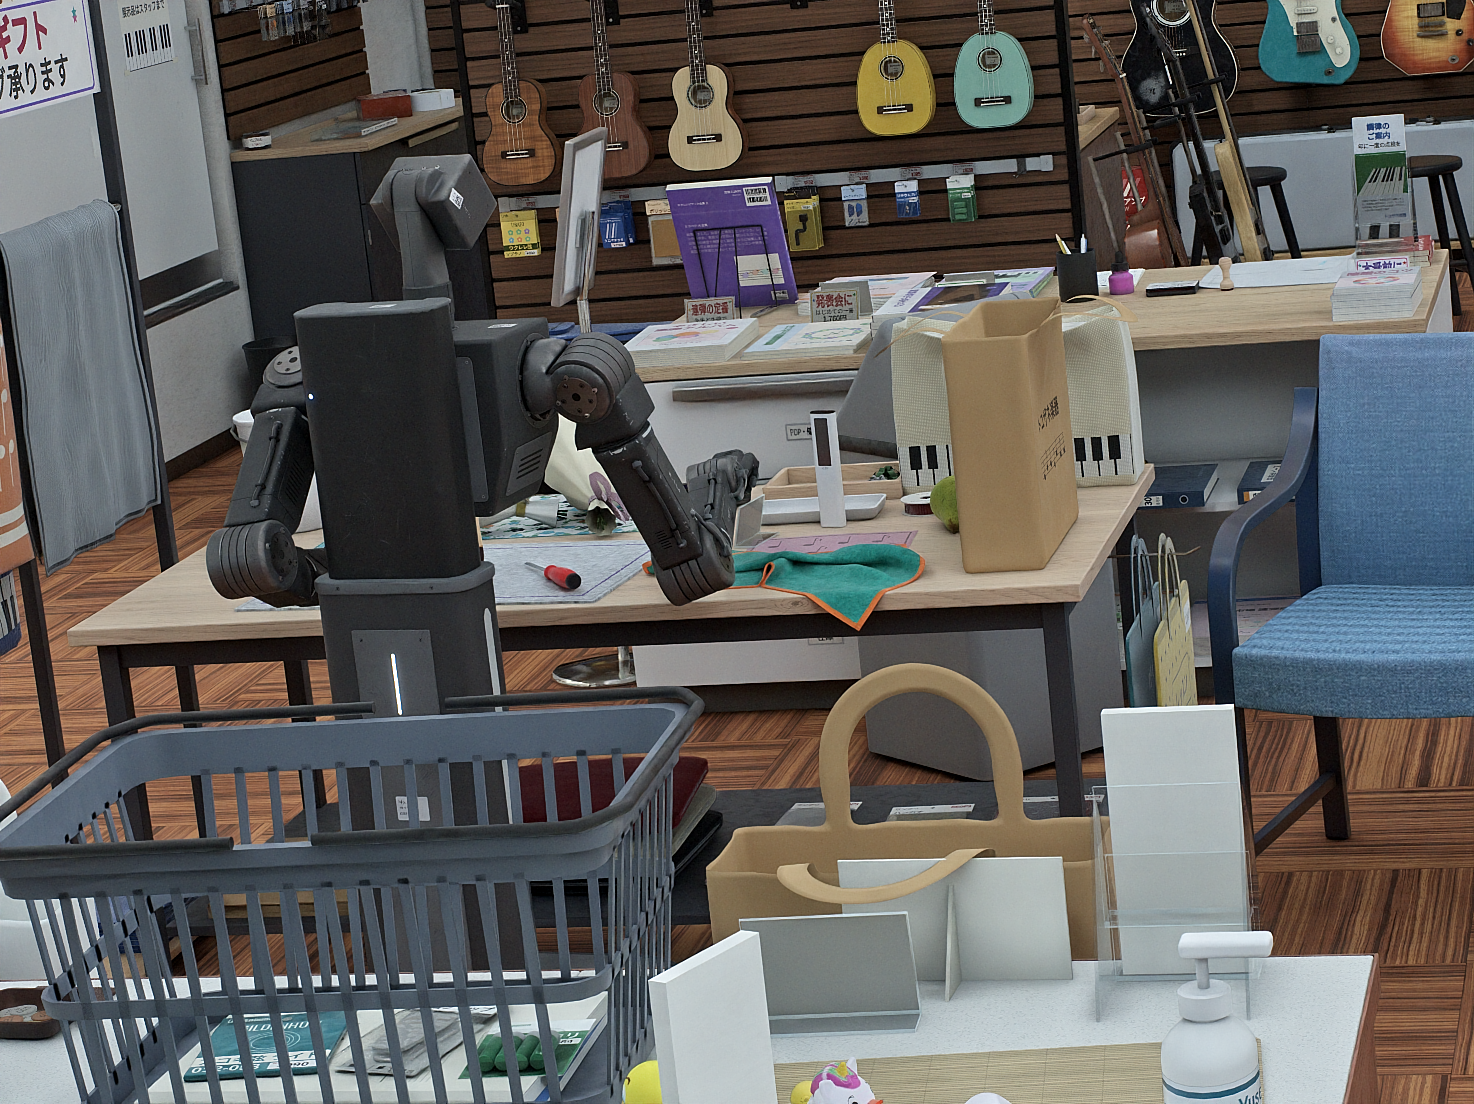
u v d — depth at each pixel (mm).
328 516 4590
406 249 4652
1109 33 12039
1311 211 11730
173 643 5244
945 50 9272
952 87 9290
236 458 10661
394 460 4534
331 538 4596
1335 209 11709
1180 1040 2253
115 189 5879
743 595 5000
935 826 3003
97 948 2739
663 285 9601
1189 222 11834
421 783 4612
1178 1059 2244
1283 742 6569
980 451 4939
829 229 9468
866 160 9389
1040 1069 2597
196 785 6096
